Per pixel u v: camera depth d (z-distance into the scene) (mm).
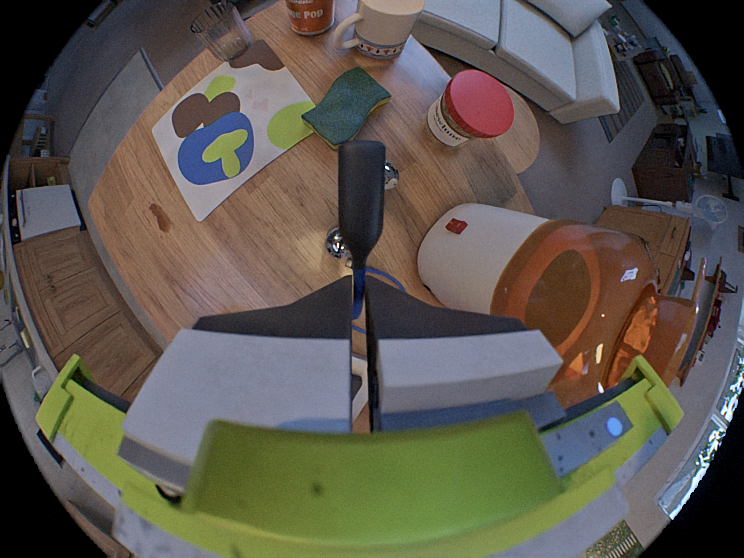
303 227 334
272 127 289
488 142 331
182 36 738
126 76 707
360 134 310
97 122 751
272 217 324
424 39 854
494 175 346
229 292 342
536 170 1297
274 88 272
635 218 1054
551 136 1245
